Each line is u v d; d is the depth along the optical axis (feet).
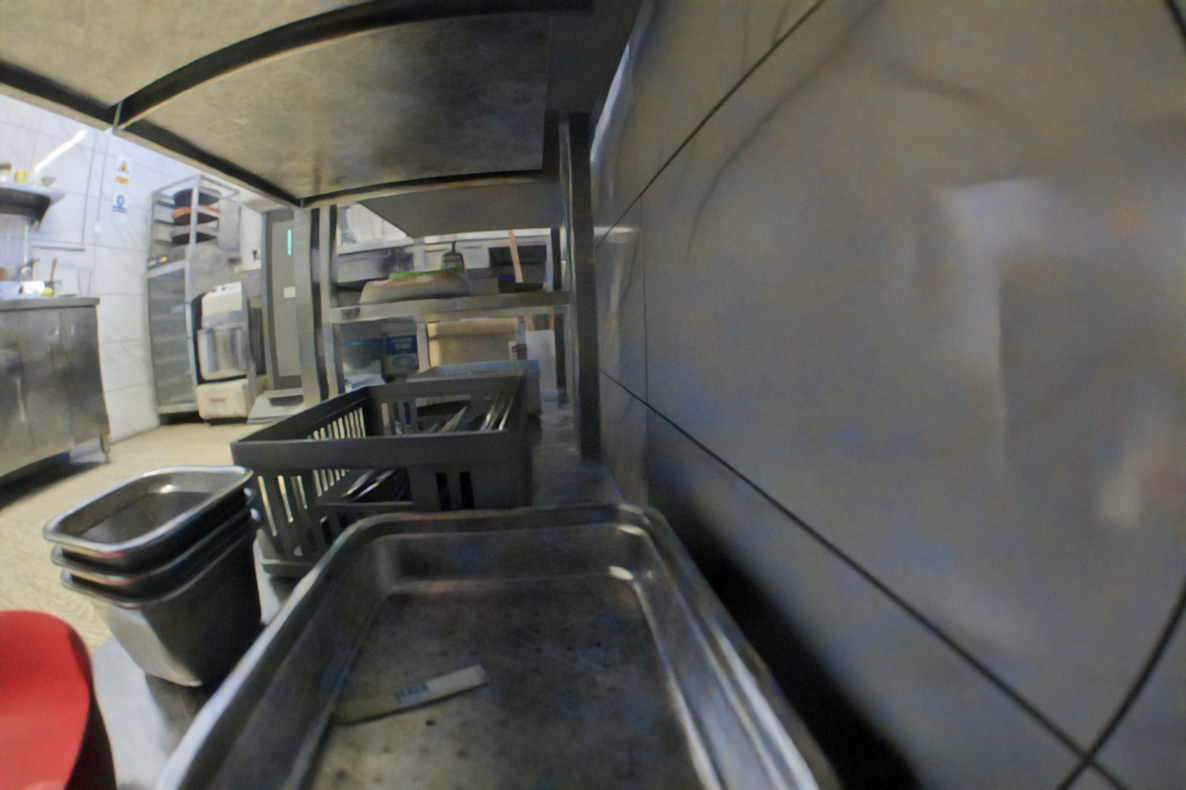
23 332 2.256
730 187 0.987
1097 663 0.169
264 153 1.330
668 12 1.155
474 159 1.914
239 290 6.583
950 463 0.426
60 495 2.658
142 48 0.448
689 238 1.320
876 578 0.558
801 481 0.792
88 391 3.590
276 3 0.560
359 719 0.625
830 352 0.682
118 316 5.344
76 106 0.437
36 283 2.561
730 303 1.075
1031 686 0.243
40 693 0.244
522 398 1.692
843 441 0.658
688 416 1.471
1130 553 0.166
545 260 8.914
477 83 1.197
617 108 2.135
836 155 0.578
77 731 0.261
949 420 0.428
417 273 3.407
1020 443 0.319
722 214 1.057
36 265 2.979
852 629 0.600
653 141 1.564
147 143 0.816
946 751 0.331
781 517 0.867
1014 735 0.238
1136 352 0.173
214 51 0.665
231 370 6.401
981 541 0.366
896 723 0.445
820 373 0.717
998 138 0.281
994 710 0.282
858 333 0.603
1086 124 0.167
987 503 0.363
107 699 0.443
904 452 0.513
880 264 0.531
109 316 5.077
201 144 1.056
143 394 6.192
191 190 6.208
